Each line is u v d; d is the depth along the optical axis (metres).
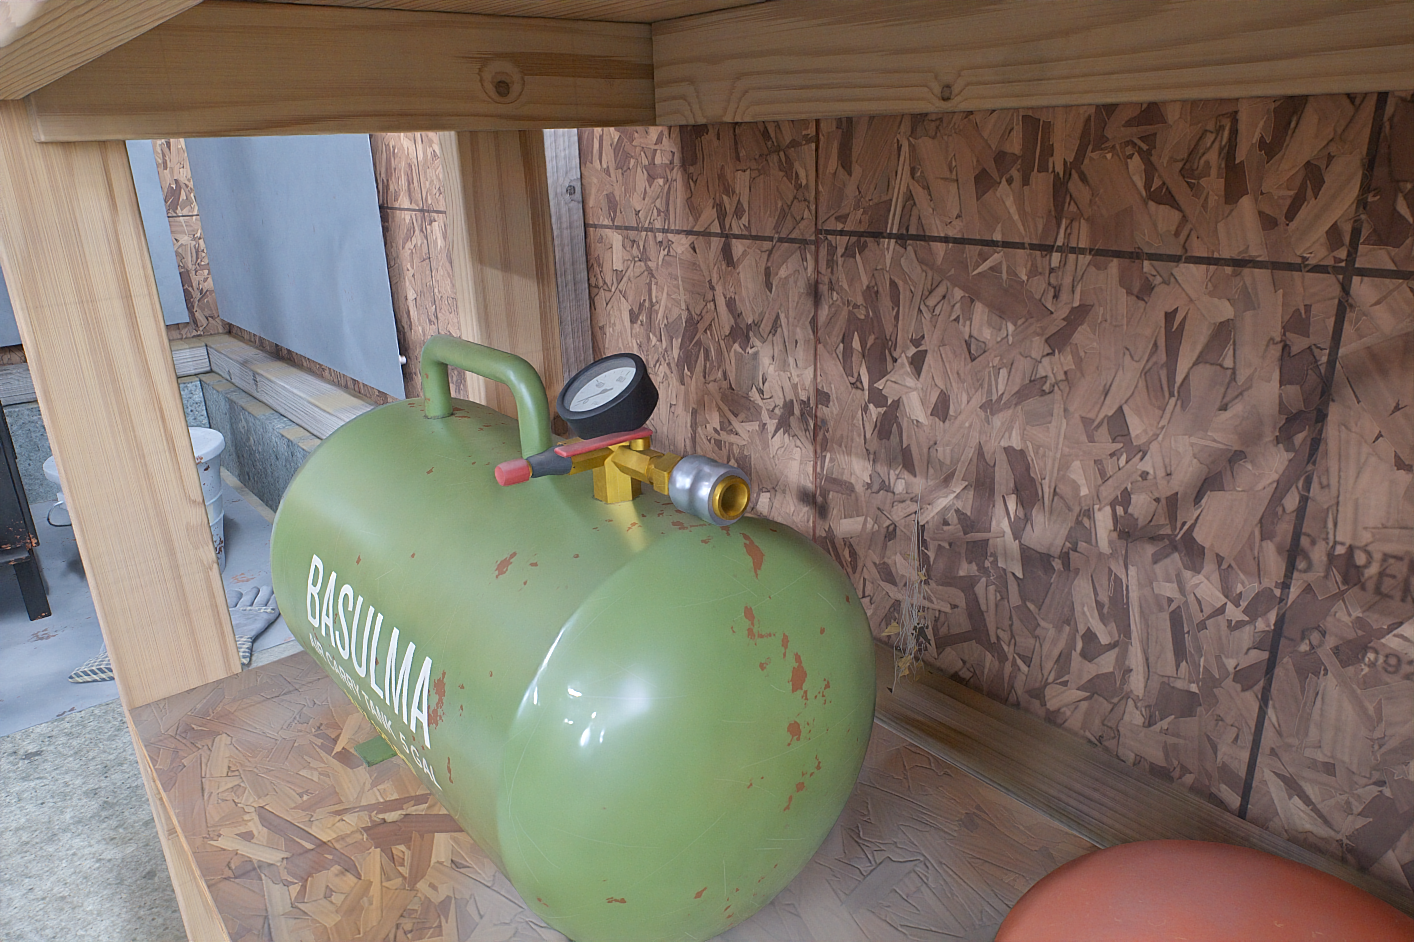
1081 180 0.624
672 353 1.019
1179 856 0.418
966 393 0.735
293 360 2.130
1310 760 0.598
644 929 0.422
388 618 0.495
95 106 0.613
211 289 2.461
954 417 0.750
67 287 0.659
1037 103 0.592
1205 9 0.506
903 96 0.667
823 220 0.807
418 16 0.730
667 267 0.990
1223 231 0.564
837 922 0.526
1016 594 0.744
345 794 0.644
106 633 0.729
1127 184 0.601
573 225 1.078
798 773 0.434
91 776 1.228
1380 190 0.499
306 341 1.924
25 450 2.184
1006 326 0.694
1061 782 0.685
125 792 1.195
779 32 0.741
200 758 0.687
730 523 0.413
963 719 0.763
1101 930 0.381
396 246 1.526
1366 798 0.577
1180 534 0.629
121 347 0.689
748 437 0.953
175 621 0.759
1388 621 0.544
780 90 0.755
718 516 0.406
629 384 0.443
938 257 0.725
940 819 0.602
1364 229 0.508
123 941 0.966
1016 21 0.590
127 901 1.019
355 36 0.704
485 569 0.458
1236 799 0.642
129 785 1.208
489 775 0.408
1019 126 0.648
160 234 2.330
